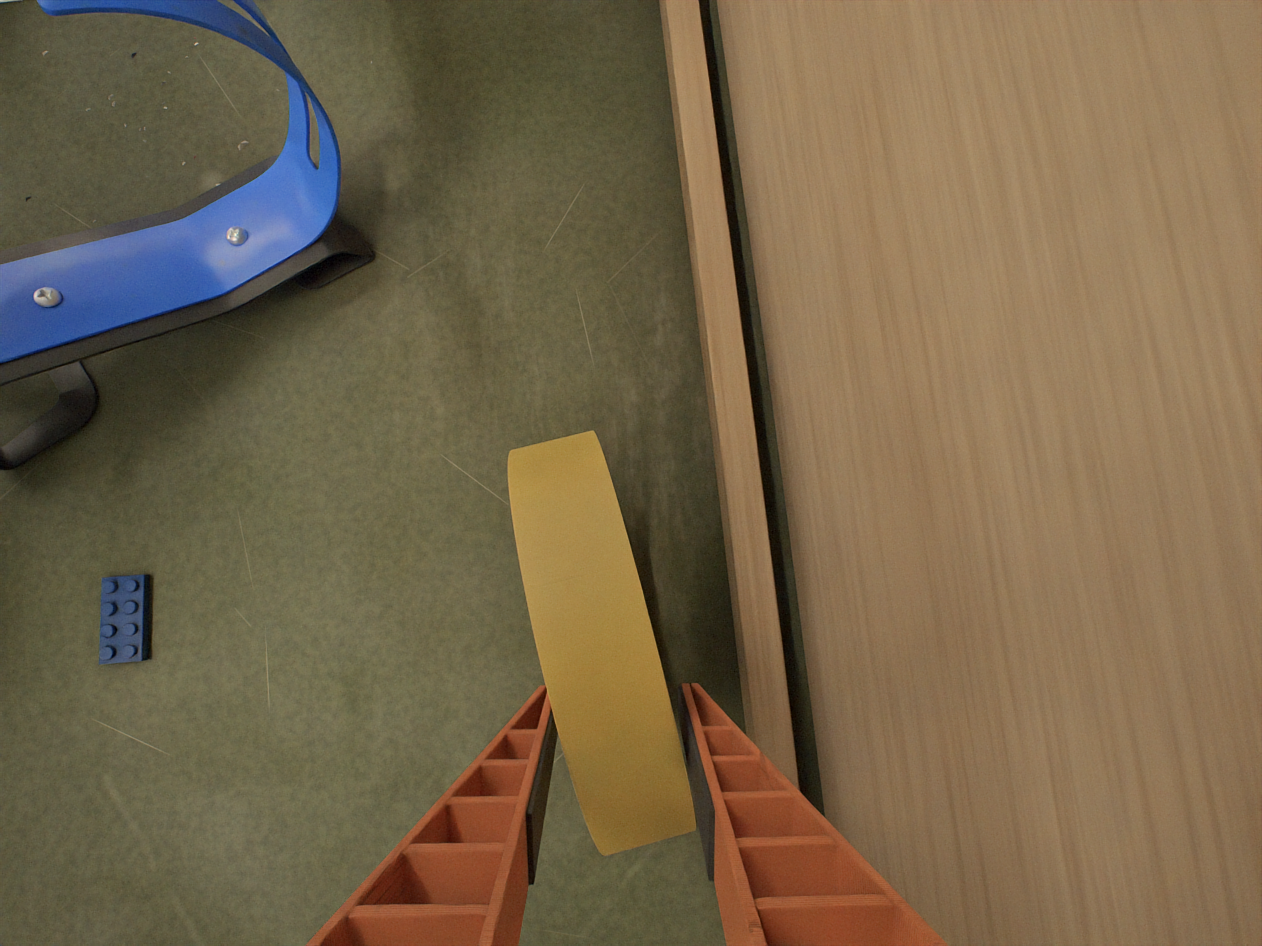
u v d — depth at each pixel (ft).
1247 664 0.431
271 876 0.749
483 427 0.829
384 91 0.888
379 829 0.760
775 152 0.809
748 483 0.778
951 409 0.613
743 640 0.755
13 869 0.740
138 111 0.872
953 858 0.619
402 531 0.808
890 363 0.671
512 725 0.455
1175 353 0.461
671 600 0.808
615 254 0.867
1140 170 0.476
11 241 0.841
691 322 0.858
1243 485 0.431
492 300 0.852
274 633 0.786
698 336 0.855
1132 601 0.488
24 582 0.783
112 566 0.789
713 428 0.818
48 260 0.721
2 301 0.692
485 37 0.905
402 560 0.803
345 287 0.848
